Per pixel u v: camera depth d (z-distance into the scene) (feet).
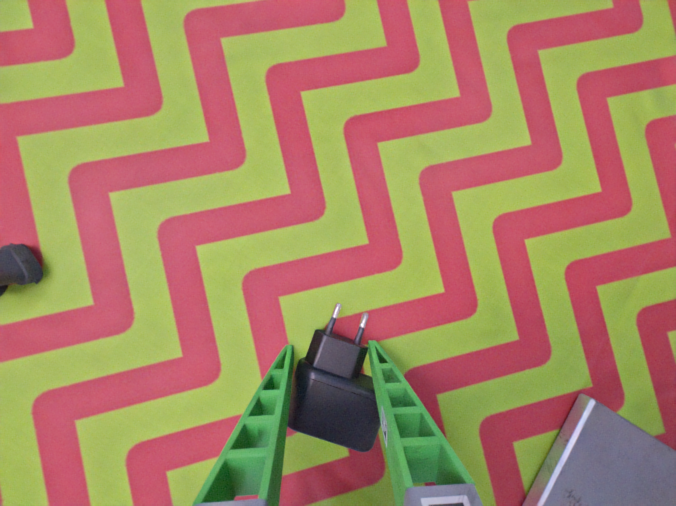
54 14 0.598
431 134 0.657
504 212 0.663
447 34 0.671
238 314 0.602
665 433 0.672
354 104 0.644
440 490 0.321
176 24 0.619
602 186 0.687
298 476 0.598
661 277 0.689
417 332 0.633
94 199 0.588
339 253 0.626
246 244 0.610
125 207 0.593
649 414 0.671
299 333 0.611
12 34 0.590
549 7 0.696
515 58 0.683
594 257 0.677
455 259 0.648
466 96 0.668
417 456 0.381
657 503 0.622
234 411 0.593
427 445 0.373
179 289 0.594
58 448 0.562
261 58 0.631
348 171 0.636
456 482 0.348
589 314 0.670
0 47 0.587
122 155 0.597
